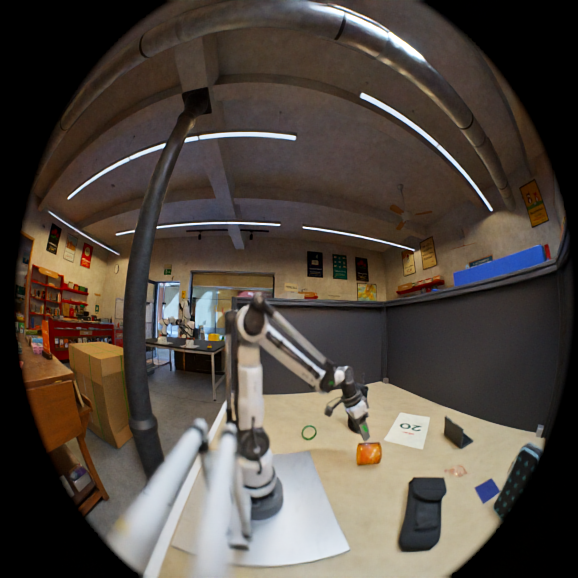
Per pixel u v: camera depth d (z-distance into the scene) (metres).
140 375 0.701
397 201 3.104
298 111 1.575
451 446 0.353
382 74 0.886
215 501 0.060
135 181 2.013
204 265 4.743
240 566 0.106
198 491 0.288
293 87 1.094
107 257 3.888
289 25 0.357
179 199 2.677
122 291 4.029
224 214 3.170
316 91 1.128
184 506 0.220
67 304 1.705
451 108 0.557
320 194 3.215
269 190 3.025
